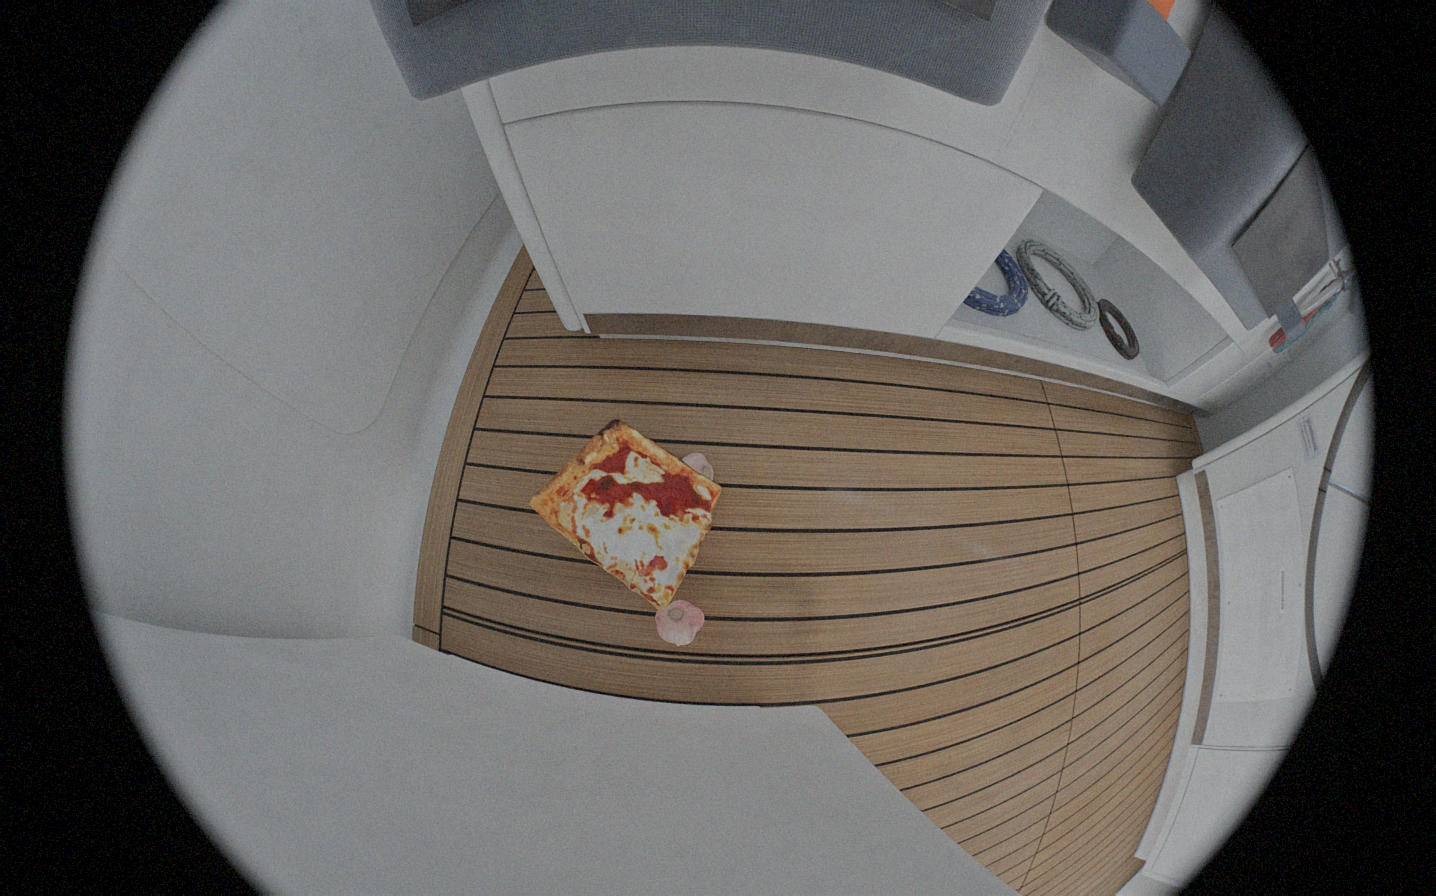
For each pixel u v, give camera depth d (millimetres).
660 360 534
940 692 353
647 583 326
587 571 415
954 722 331
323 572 240
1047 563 418
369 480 339
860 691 361
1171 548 401
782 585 417
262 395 170
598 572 415
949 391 533
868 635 391
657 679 367
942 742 320
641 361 533
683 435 489
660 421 496
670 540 355
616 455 371
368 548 325
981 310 461
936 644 381
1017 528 443
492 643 367
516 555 416
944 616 396
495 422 488
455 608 379
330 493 269
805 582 418
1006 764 286
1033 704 325
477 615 380
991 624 387
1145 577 385
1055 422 520
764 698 360
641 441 386
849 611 404
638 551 335
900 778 302
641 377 522
